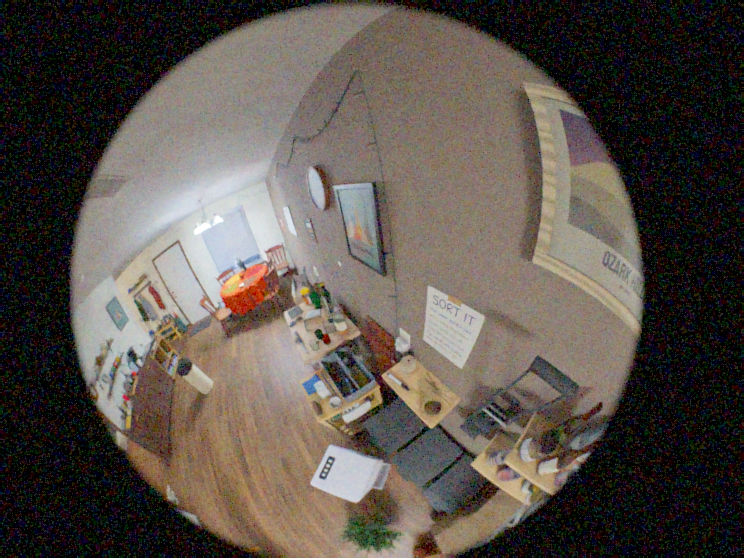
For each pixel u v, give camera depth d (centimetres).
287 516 46.8
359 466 63.6
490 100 11.4
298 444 121.3
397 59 15.4
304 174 101.6
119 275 143.5
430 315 58.9
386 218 56.8
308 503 64.8
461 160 25.6
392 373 79.1
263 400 166.4
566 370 16.1
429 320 60.6
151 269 222.6
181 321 302.2
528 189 17.0
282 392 175.6
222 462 86.3
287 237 318.6
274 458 105.6
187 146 43.8
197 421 126.1
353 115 40.5
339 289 148.7
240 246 354.0
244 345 250.7
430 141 28.5
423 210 42.0
